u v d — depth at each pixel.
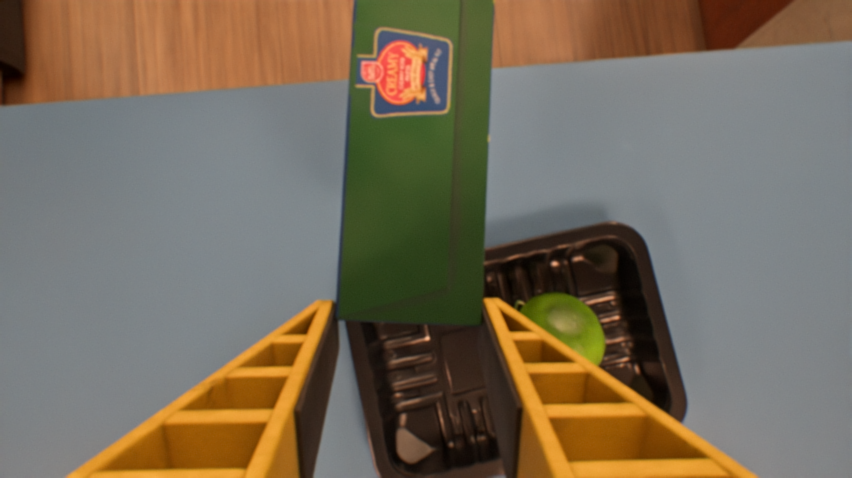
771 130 0.391
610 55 1.307
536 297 0.347
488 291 0.377
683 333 0.377
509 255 0.352
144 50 1.314
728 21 1.205
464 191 0.135
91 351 0.378
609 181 0.388
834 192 0.386
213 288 0.382
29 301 0.381
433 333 0.375
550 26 1.315
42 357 0.377
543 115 0.393
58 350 0.378
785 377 0.373
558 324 0.320
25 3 1.328
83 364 0.377
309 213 0.387
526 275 0.376
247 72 1.307
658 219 0.385
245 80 1.305
